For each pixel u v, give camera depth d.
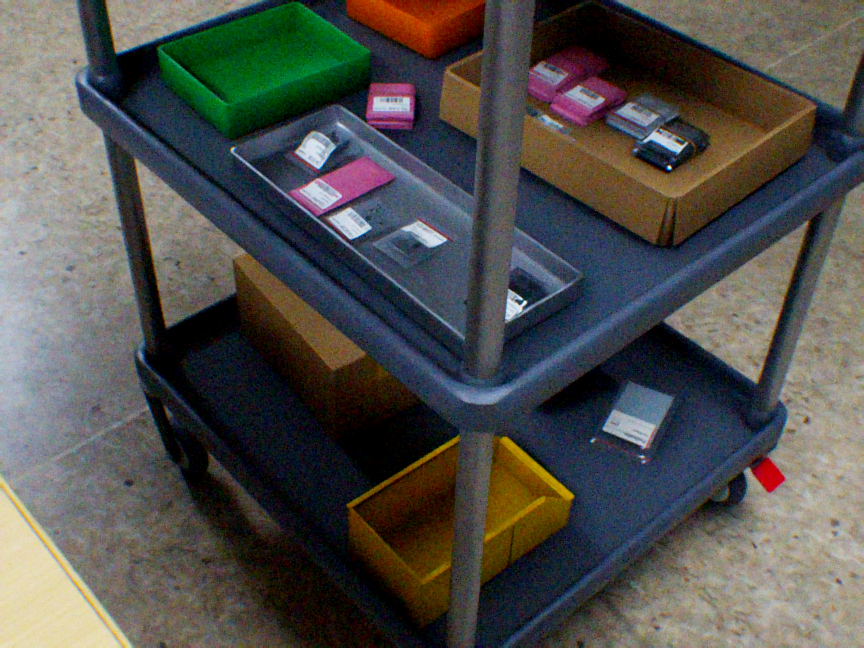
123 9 2.194
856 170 0.944
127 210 1.102
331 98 1.024
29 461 1.351
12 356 1.482
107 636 0.326
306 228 0.881
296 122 0.962
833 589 1.241
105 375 1.460
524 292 0.823
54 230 1.680
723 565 1.262
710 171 0.873
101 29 0.974
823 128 1.006
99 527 1.282
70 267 1.618
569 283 0.814
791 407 1.445
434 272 0.849
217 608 1.207
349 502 1.123
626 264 0.866
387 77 1.062
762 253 1.678
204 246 1.660
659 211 0.858
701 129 1.002
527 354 0.790
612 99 1.010
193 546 1.266
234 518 1.296
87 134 1.871
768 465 1.243
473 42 1.115
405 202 0.913
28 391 1.436
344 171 0.933
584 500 1.131
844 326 1.562
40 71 2.016
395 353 0.767
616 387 1.249
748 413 1.198
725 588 1.240
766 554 1.275
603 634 1.194
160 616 1.198
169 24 2.153
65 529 1.278
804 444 1.399
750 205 0.925
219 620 1.196
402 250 0.860
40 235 1.671
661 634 1.195
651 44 1.048
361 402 1.161
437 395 0.748
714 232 0.898
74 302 1.563
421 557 1.071
